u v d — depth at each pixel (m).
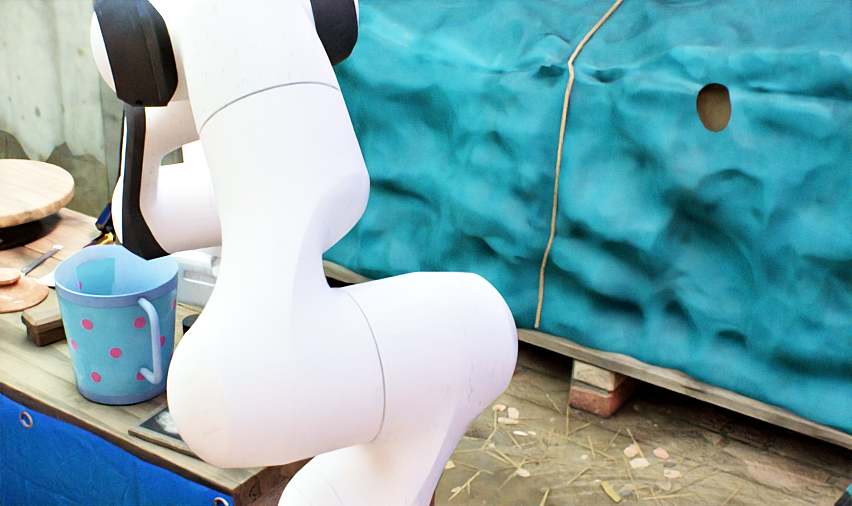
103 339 1.475
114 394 1.513
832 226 2.626
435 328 0.879
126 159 1.288
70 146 3.913
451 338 0.882
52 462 1.527
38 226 1.996
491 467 2.879
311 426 0.841
